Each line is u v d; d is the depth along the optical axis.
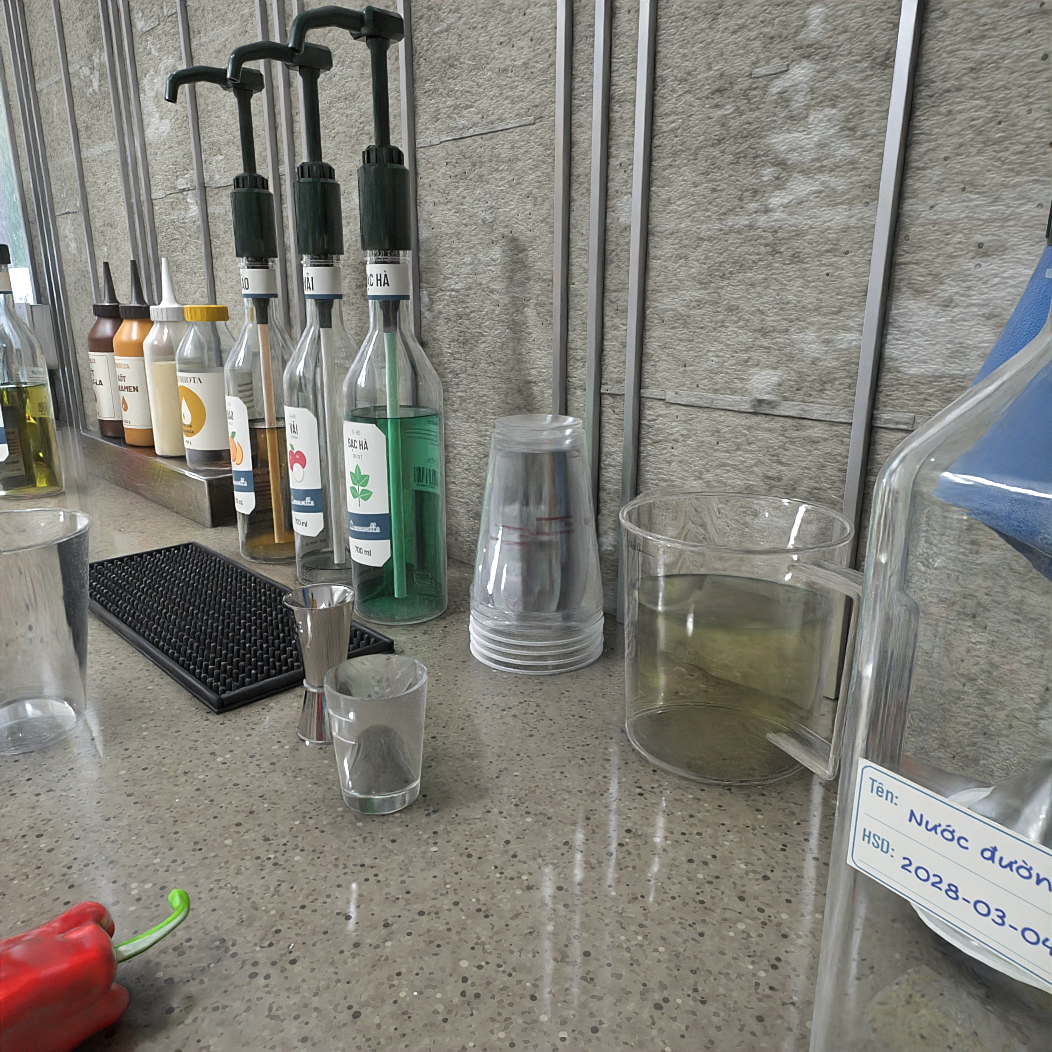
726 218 0.518
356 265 0.814
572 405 0.642
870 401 0.469
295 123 0.845
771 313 0.508
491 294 0.684
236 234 0.716
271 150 0.876
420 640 0.606
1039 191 0.399
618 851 0.379
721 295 0.531
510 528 0.537
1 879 0.363
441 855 0.376
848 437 0.488
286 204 0.886
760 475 0.535
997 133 0.407
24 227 1.533
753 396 0.527
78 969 0.274
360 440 0.597
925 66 0.424
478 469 0.739
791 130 0.479
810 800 0.417
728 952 0.322
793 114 0.477
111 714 0.502
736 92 0.499
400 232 0.576
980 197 0.417
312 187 0.636
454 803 0.414
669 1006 0.298
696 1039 0.285
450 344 0.733
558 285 0.619
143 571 0.729
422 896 0.351
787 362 0.507
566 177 0.600
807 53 0.465
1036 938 0.176
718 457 0.555
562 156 0.594
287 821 0.400
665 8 0.523
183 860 0.374
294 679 0.533
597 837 0.388
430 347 0.755
